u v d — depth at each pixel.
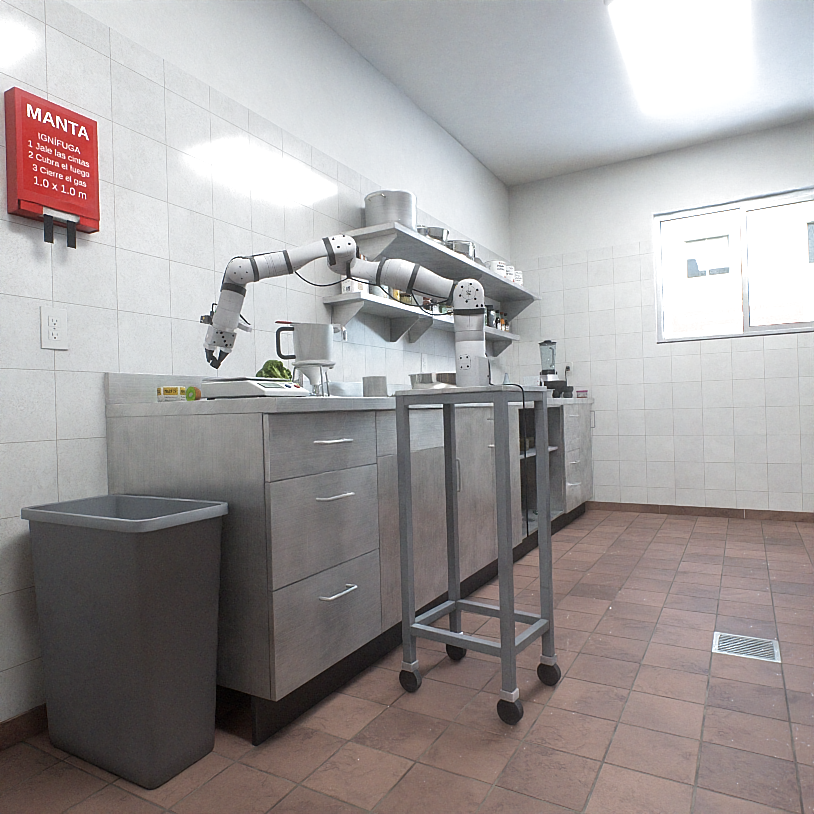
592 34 3.006
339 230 2.907
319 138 2.788
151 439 1.708
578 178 4.766
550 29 2.956
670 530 3.896
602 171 4.672
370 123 3.182
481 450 2.678
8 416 1.576
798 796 1.265
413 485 2.122
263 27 2.475
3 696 1.547
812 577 2.793
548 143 4.247
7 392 1.576
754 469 4.178
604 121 3.940
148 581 1.321
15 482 1.587
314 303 2.721
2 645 1.548
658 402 4.487
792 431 4.063
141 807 1.291
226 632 1.565
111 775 1.410
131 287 1.905
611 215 4.642
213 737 1.492
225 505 1.494
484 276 3.837
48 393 1.668
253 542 1.513
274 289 2.490
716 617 2.320
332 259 1.791
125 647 1.352
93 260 1.796
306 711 1.686
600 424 4.702
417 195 3.627
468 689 1.786
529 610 2.457
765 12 2.875
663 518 4.301
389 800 1.290
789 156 4.053
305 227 2.680
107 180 1.843
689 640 2.102
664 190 4.449
